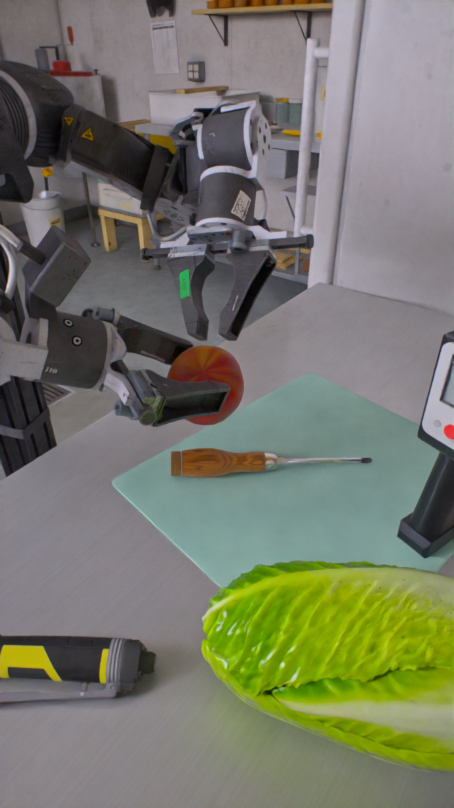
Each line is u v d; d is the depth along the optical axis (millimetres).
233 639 325
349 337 822
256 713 362
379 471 562
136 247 3856
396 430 621
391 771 332
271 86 3056
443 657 291
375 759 338
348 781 328
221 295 3113
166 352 492
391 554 471
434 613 307
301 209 1030
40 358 363
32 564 466
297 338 820
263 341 812
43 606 431
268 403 670
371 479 552
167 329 2746
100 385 406
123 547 481
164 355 494
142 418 358
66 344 376
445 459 435
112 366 418
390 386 704
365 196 905
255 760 338
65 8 3700
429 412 420
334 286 994
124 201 3453
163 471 564
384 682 292
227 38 3079
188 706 366
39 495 538
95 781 329
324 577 332
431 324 858
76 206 4431
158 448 599
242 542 483
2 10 3452
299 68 2912
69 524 505
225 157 498
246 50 3048
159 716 360
